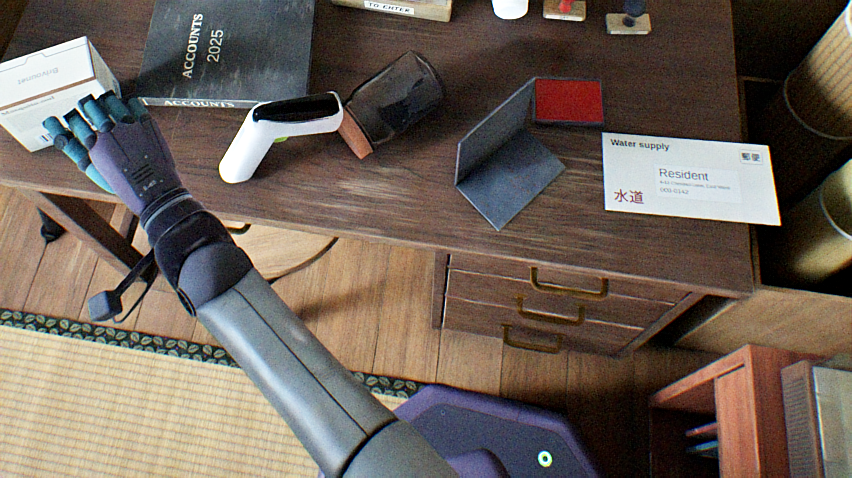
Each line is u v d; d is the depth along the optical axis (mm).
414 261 1654
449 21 1139
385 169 1030
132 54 1146
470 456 1053
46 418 1541
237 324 762
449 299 1317
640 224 972
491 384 1524
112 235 1468
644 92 1062
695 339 1464
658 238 962
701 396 1220
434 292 1302
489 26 1130
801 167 1244
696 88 1060
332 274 1651
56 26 1179
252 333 751
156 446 1503
